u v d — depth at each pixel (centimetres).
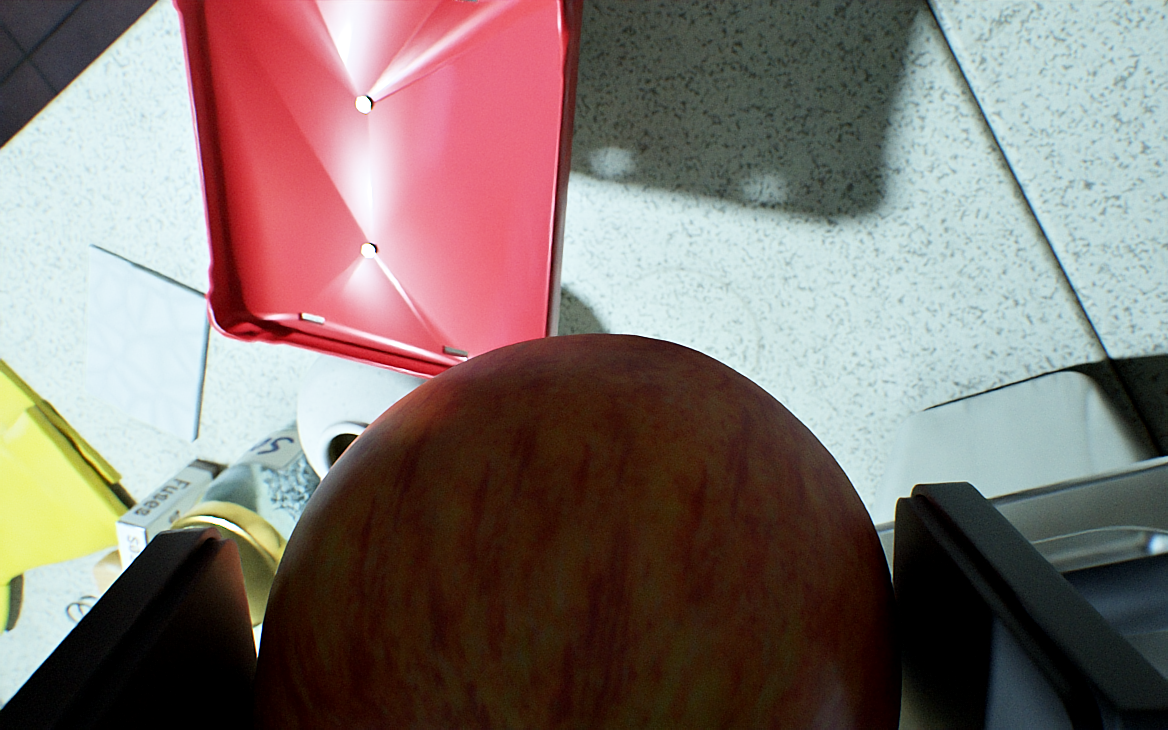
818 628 8.4
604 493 8.4
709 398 9.6
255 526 48.8
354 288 36.8
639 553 8.1
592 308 49.3
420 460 9.2
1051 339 43.1
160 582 9.2
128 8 153.6
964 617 8.8
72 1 156.1
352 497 9.4
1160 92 37.8
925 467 39.7
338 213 35.5
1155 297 41.1
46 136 54.9
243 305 38.8
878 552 9.8
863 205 42.9
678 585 8.0
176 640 8.9
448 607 8.1
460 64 31.6
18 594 75.4
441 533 8.4
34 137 55.2
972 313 43.6
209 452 62.4
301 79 33.5
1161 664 41.3
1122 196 39.8
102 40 157.6
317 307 37.7
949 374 45.2
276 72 33.7
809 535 8.8
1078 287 41.9
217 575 9.9
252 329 38.6
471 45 31.2
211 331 57.8
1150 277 40.8
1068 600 8.1
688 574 8.0
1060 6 37.5
